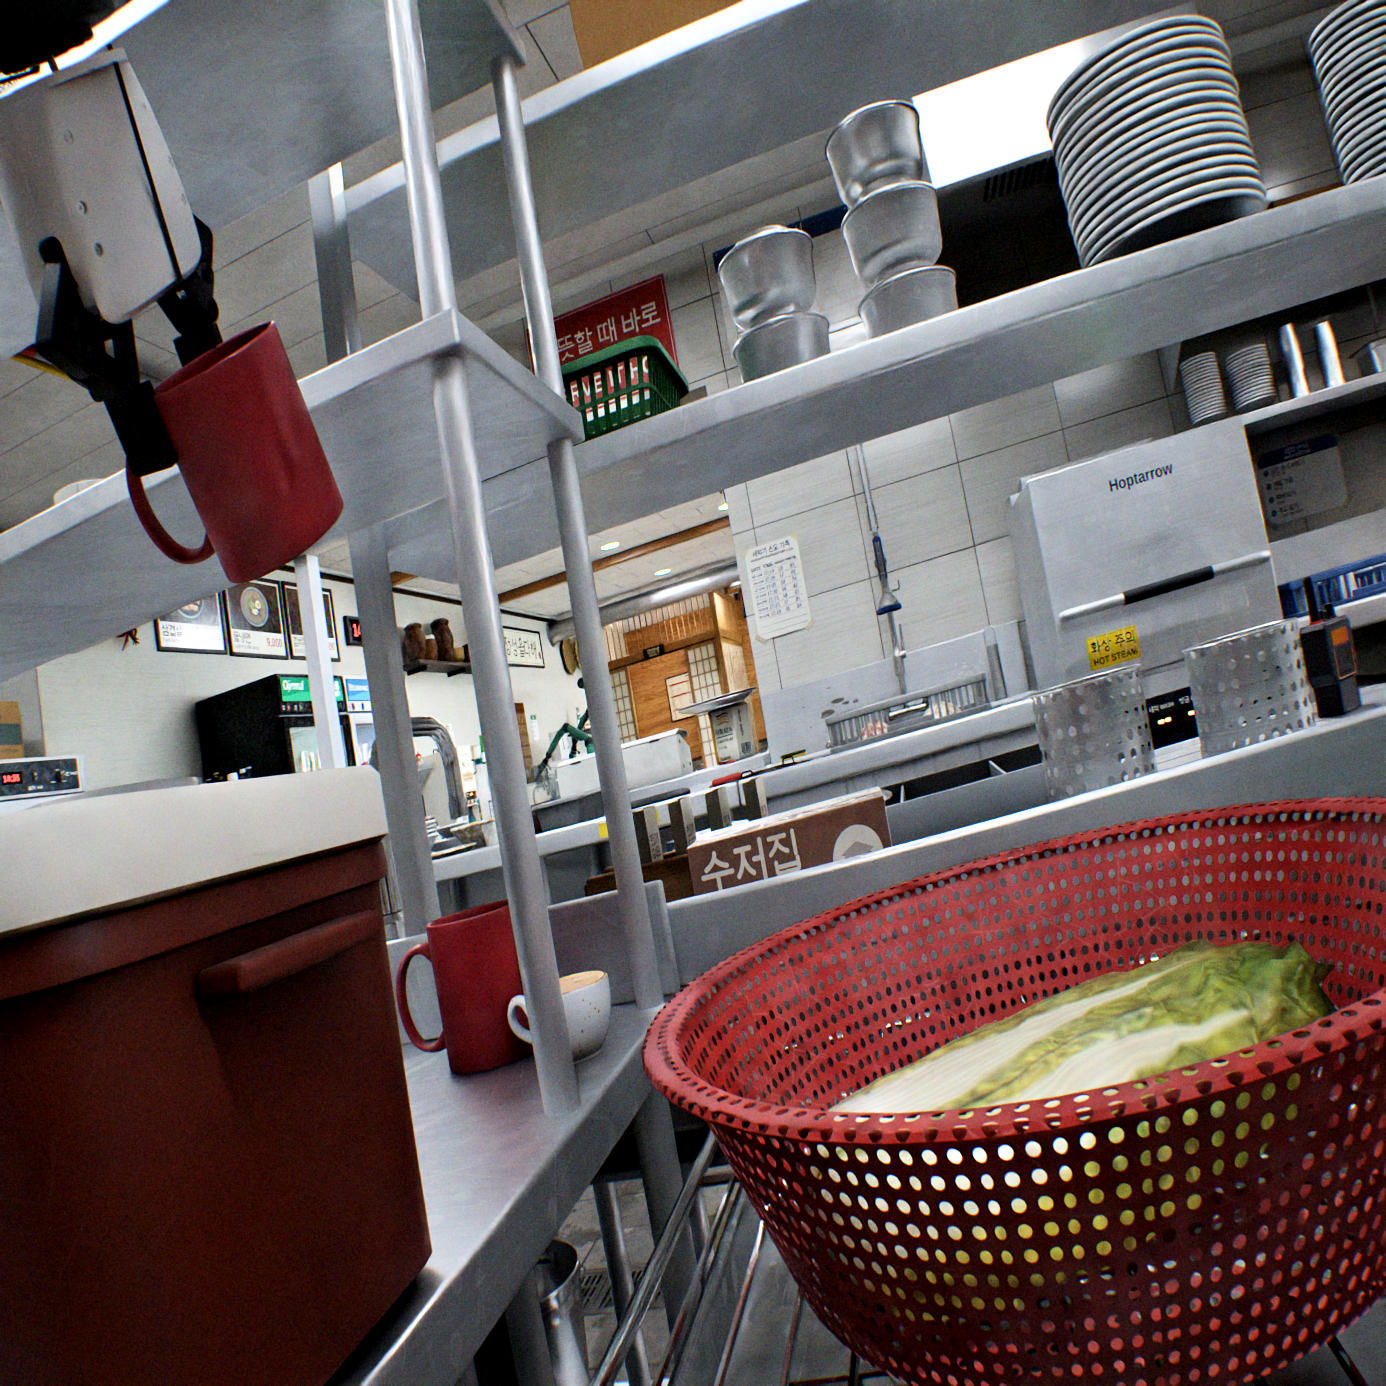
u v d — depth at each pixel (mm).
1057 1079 376
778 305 950
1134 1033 385
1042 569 2623
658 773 3585
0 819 243
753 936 816
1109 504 2549
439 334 598
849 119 919
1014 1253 277
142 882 268
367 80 819
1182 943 540
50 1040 245
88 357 443
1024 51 1012
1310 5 3001
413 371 613
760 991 550
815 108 1036
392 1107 391
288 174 905
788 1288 569
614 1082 629
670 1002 493
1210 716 838
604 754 798
